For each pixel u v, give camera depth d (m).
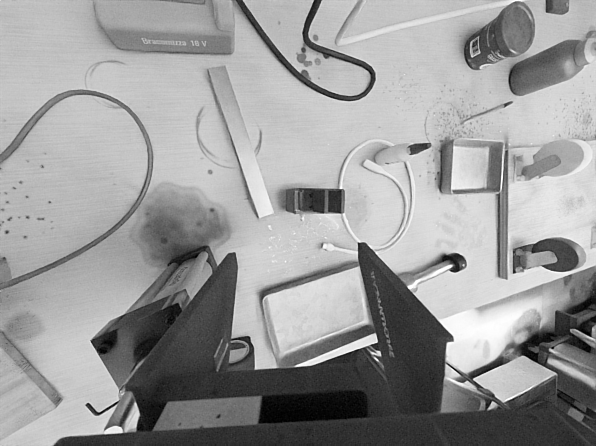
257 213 0.333
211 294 0.090
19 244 0.272
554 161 0.421
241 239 0.347
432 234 0.453
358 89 0.377
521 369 1.776
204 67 0.309
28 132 0.258
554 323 2.110
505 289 0.533
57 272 0.285
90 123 0.280
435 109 0.425
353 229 0.401
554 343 1.902
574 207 0.542
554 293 2.064
